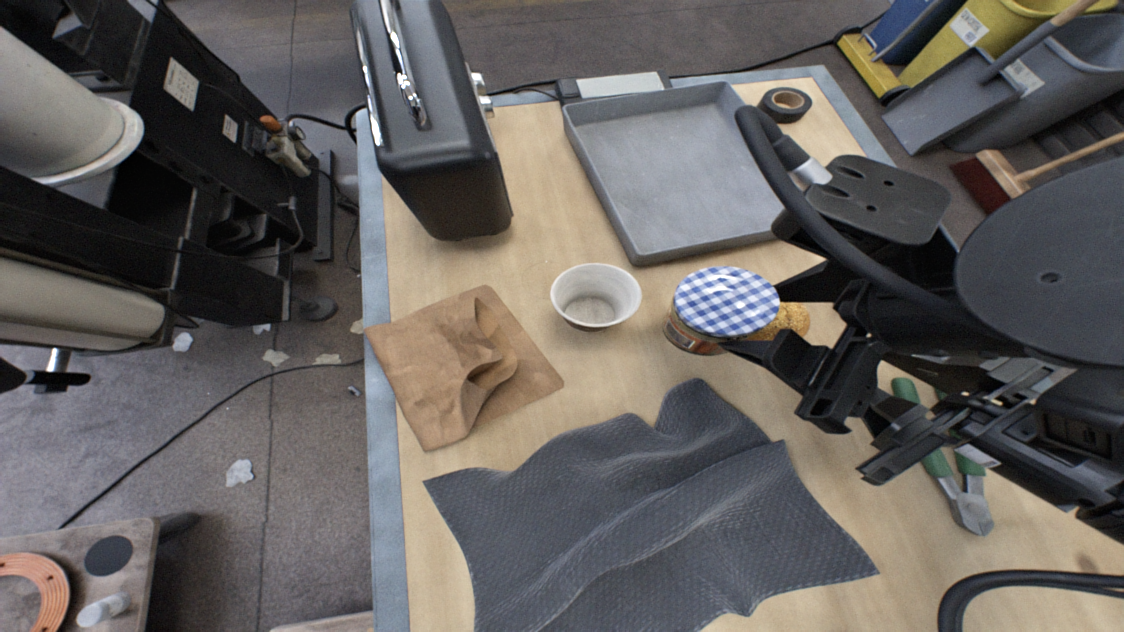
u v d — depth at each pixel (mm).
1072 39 1145
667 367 363
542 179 448
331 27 1617
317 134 1386
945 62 1302
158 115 725
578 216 428
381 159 273
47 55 642
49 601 725
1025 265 97
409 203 316
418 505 318
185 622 840
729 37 1599
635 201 432
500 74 1510
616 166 451
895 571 301
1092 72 1002
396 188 295
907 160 1348
